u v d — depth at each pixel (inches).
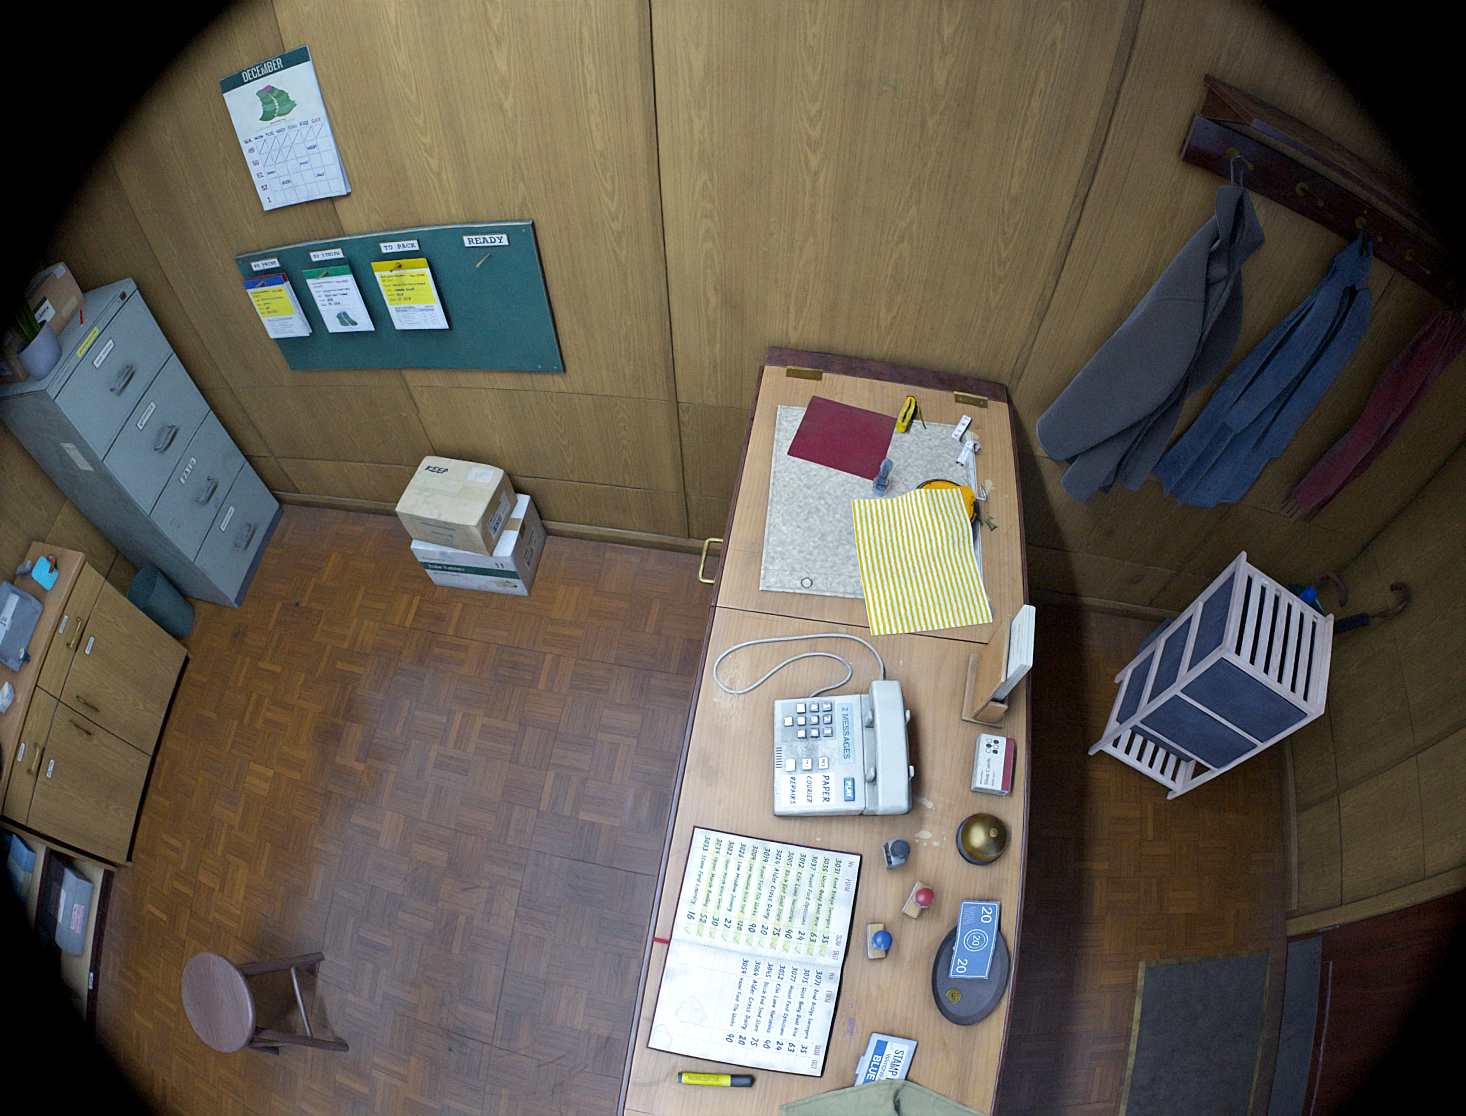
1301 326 41.38
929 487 52.50
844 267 53.55
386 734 81.72
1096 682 86.81
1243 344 49.29
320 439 83.53
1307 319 40.46
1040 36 32.06
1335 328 41.75
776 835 42.04
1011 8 30.78
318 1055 60.41
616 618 90.37
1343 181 31.49
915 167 44.04
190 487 74.55
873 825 42.37
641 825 77.82
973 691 46.30
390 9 33.01
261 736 80.31
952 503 51.78
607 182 48.67
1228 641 54.35
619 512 90.12
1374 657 62.88
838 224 49.90
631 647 88.48
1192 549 76.41
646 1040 35.61
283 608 89.95
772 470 55.13
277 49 33.83
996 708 42.87
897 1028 36.08
